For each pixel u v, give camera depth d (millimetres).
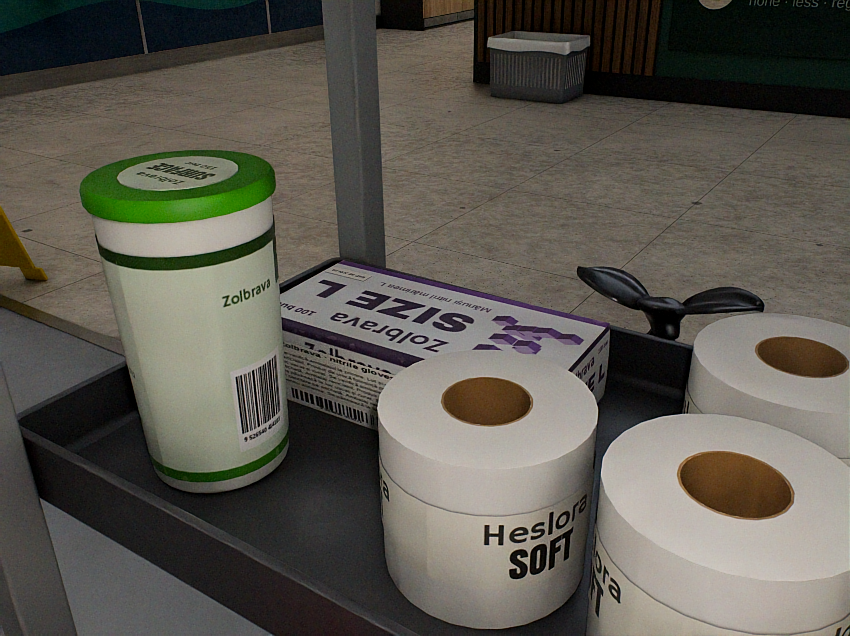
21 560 498
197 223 413
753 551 305
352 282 625
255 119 3914
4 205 2767
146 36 5116
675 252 2286
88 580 1185
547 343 530
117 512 452
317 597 369
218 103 4269
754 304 739
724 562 300
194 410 461
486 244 2369
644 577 321
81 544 1254
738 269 2169
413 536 388
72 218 2637
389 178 2990
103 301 2055
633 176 2956
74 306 2031
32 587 509
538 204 2690
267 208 448
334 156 696
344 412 562
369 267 651
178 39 5319
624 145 3354
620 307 1972
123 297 437
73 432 538
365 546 450
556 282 2114
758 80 3844
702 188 2810
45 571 515
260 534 461
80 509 478
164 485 502
